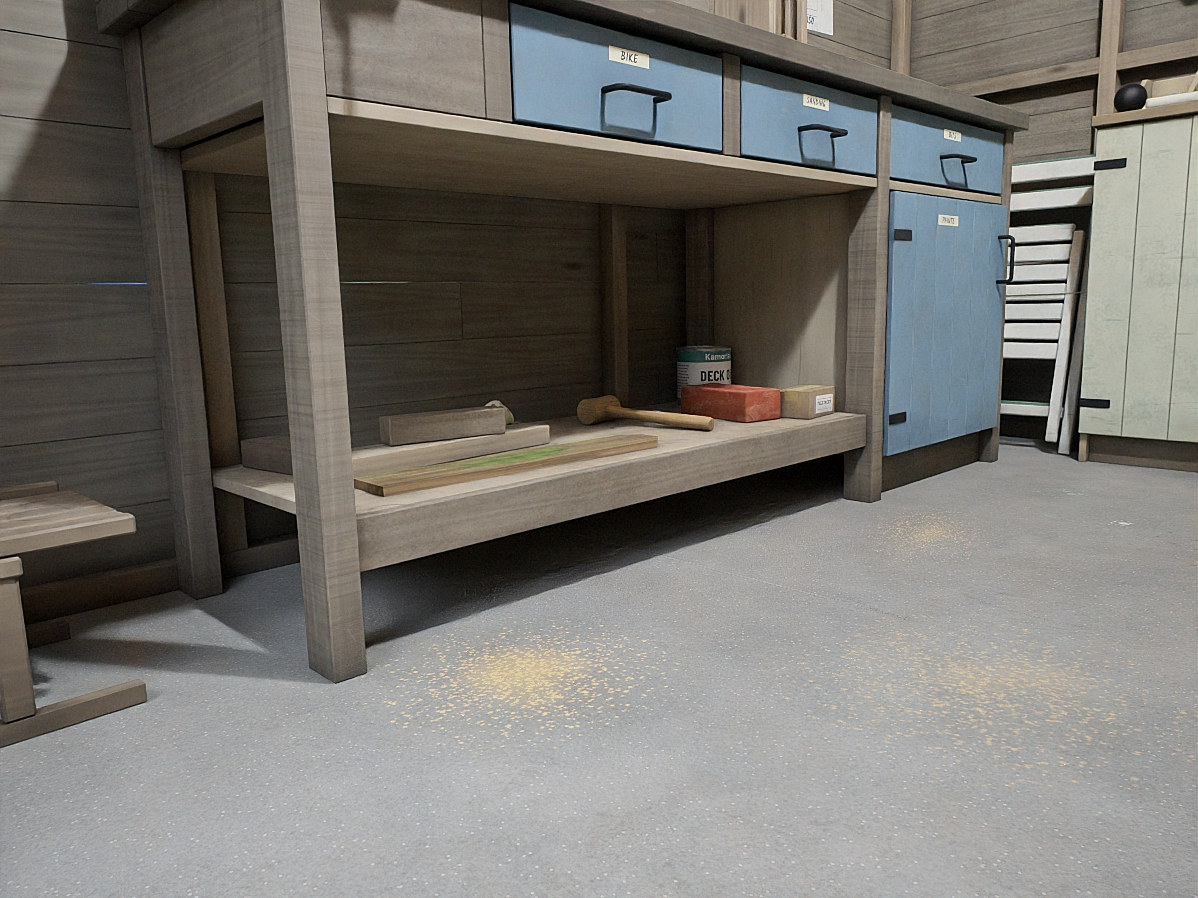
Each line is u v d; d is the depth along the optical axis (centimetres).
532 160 138.8
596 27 128.0
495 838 76.8
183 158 133.2
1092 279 227.9
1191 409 216.0
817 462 245.3
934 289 204.1
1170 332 217.0
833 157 173.1
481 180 160.3
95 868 74.0
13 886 71.9
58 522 103.6
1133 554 154.1
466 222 184.0
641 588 142.2
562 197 189.7
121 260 140.1
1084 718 95.8
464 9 112.5
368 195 168.2
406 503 117.7
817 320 202.4
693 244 222.0
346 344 168.1
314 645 111.5
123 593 140.9
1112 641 116.4
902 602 132.9
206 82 113.9
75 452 138.3
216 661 116.8
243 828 79.2
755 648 116.9
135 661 117.4
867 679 106.7
